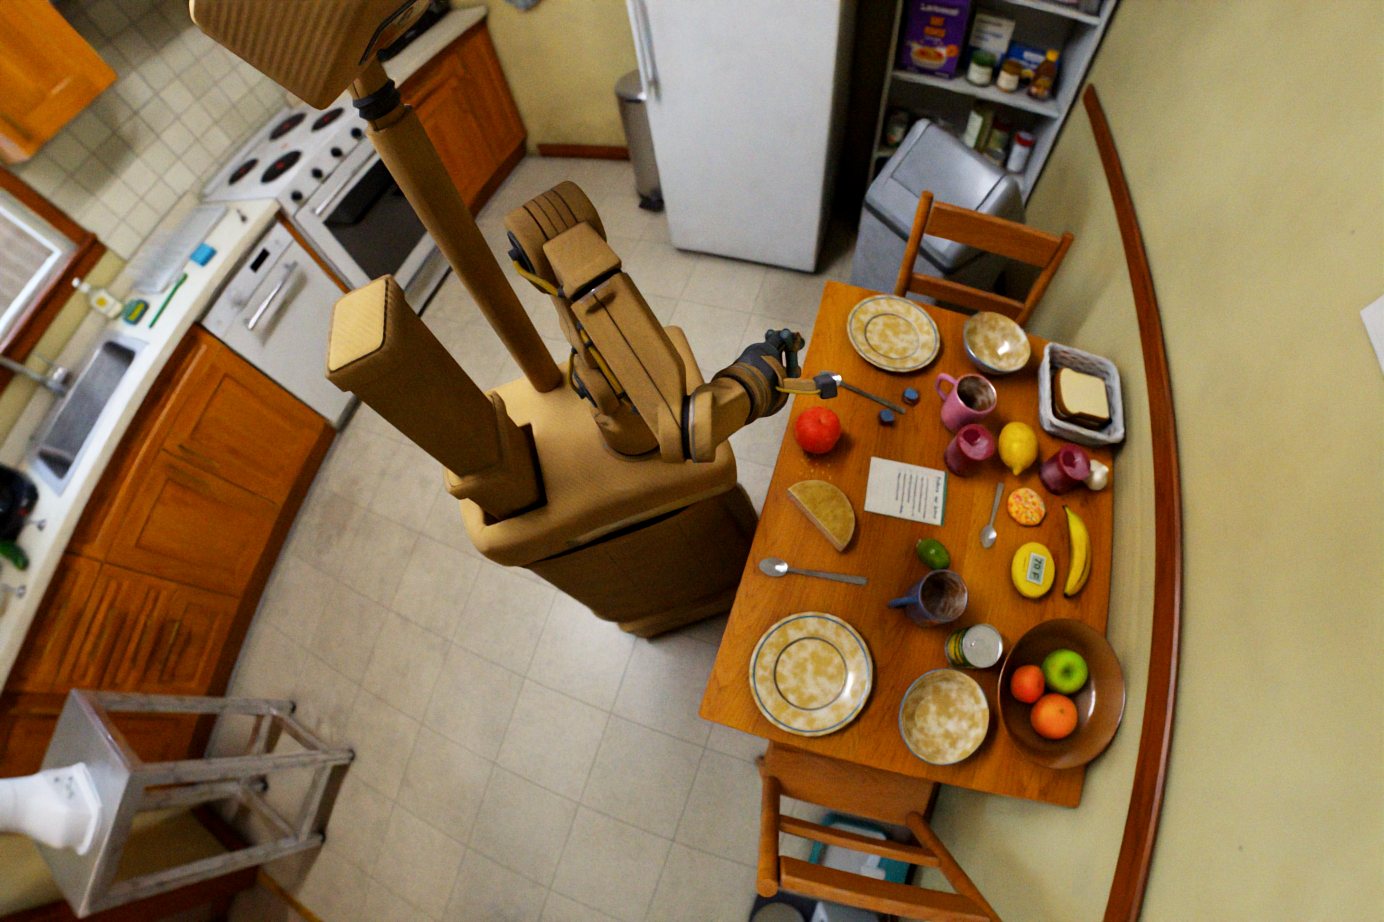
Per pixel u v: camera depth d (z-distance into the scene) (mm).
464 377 585
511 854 1296
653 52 1282
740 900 1208
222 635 1456
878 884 568
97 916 719
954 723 714
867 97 1772
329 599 1665
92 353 1123
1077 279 1165
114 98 965
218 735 1469
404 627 1605
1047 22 1215
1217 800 396
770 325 1945
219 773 914
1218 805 391
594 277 382
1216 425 578
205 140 1308
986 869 819
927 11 1200
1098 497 838
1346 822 249
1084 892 537
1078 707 689
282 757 1141
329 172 1423
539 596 1616
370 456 1891
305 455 1738
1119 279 936
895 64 1435
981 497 864
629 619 1335
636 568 1003
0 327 889
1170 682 537
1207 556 547
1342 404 360
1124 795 553
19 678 781
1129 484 794
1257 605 435
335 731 1469
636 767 1388
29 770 789
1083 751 628
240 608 1581
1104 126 1013
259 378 1454
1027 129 1600
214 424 1320
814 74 1217
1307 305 418
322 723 1481
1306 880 260
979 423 868
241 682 1553
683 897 1223
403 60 1578
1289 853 287
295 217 1360
